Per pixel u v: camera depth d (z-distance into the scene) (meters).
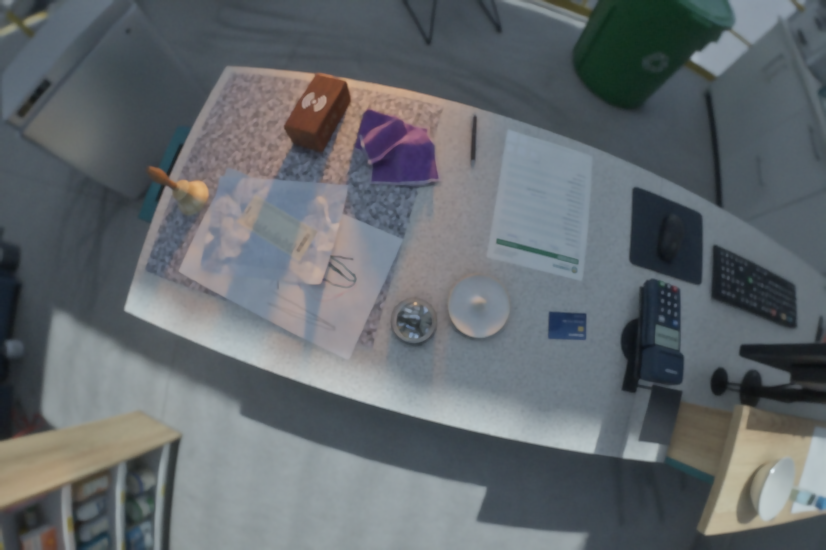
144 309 0.616
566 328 0.632
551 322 0.633
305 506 1.411
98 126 1.037
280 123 0.677
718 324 0.642
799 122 0.954
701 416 0.538
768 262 0.670
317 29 1.768
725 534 1.198
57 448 0.785
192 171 0.659
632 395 0.618
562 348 0.628
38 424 1.374
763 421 0.417
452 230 0.653
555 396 0.615
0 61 1.844
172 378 1.472
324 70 1.720
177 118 1.395
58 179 1.608
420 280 0.639
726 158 1.563
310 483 1.429
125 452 1.039
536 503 1.437
